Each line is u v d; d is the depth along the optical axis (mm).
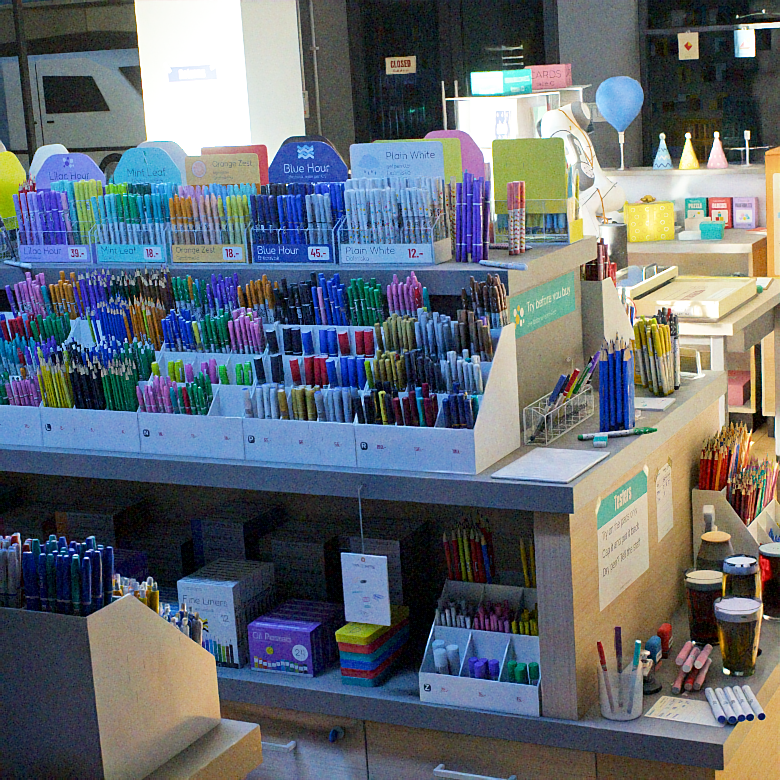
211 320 3350
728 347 5450
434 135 3549
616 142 10430
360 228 3341
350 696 3228
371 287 3232
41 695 1805
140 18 6093
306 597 3578
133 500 3899
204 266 3494
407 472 3087
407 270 3253
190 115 6085
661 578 3454
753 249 7082
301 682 3303
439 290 3231
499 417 3125
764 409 7192
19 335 3587
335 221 3415
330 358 3246
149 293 3466
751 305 5279
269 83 6097
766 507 3719
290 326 3333
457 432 3037
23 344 3550
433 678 3148
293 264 3428
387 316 3329
